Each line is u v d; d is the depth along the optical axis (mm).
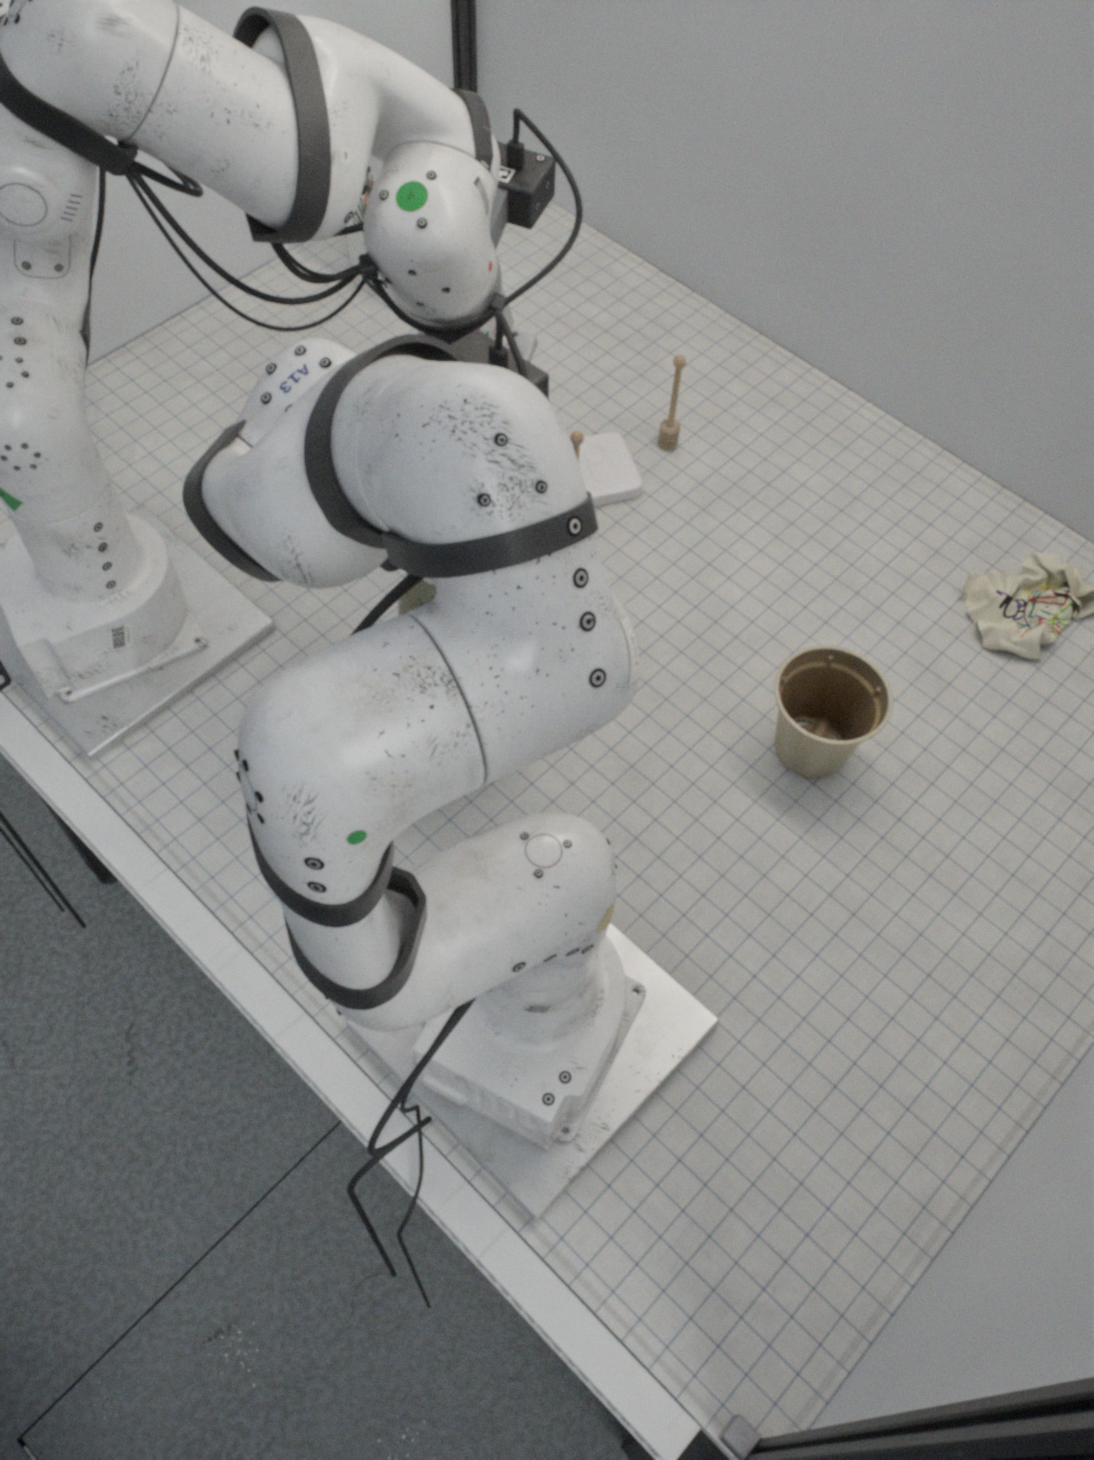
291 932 602
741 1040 909
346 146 721
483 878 648
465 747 483
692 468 1211
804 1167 862
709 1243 834
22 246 858
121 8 637
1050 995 935
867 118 1069
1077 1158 669
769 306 1286
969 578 1125
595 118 1297
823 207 1159
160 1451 1438
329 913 518
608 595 500
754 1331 806
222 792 1004
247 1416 1460
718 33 1123
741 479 1206
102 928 1776
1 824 1859
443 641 484
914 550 1165
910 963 945
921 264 1121
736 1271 825
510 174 876
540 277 857
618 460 1192
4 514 1152
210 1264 1546
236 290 1328
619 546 1156
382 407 490
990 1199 814
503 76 1356
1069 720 1068
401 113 759
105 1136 1624
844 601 1130
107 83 648
